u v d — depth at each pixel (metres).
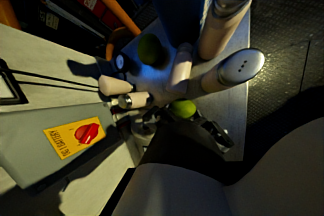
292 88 0.584
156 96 0.242
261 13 0.543
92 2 0.743
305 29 0.483
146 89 0.251
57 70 0.173
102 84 0.181
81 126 0.151
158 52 0.167
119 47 1.228
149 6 0.859
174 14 0.092
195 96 0.191
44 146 0.113
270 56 0.587
